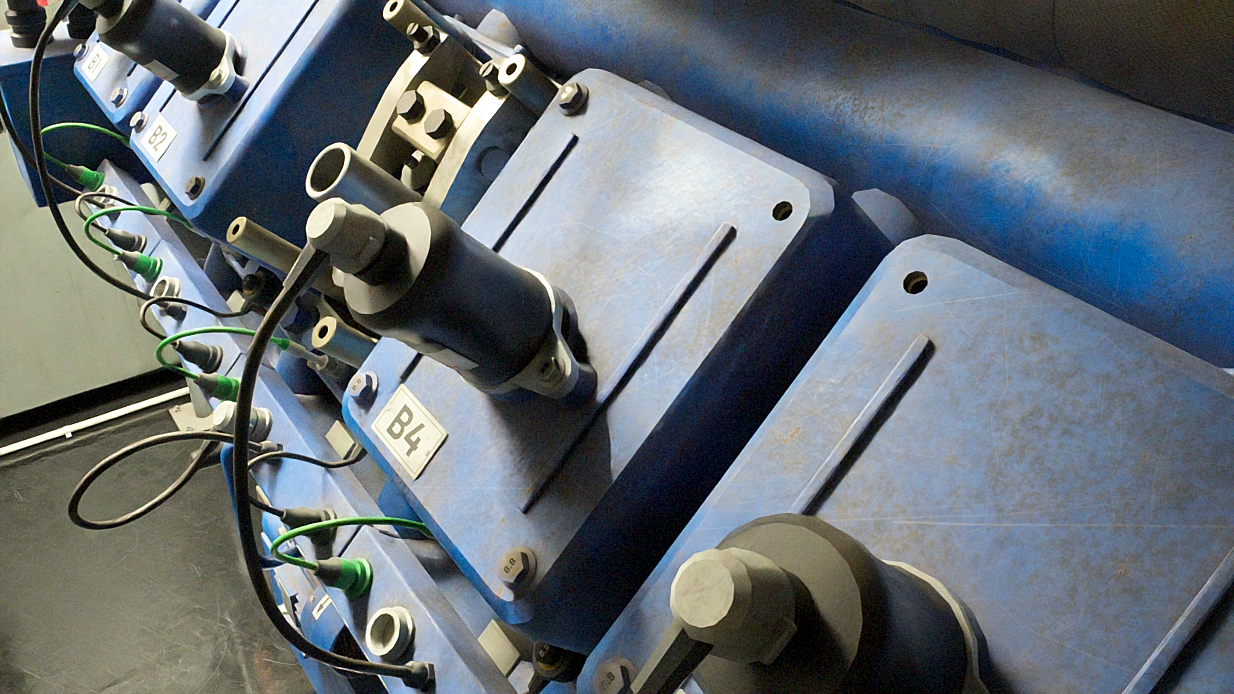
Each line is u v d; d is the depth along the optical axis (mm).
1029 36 856
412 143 658
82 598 2300
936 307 368
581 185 503
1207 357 471
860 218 429
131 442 2771
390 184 649
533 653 536
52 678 2113
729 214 441
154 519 2522
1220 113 764
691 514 449
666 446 420
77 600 2294
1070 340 336
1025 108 546
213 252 1099
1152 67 770
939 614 296
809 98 638
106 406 2904
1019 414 336
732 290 425
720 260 434
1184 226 472
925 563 335
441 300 405
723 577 232
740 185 444
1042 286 352
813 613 251
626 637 390
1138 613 294
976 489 335
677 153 473
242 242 696
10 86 1016
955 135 563
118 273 2719
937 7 920
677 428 419
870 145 603
